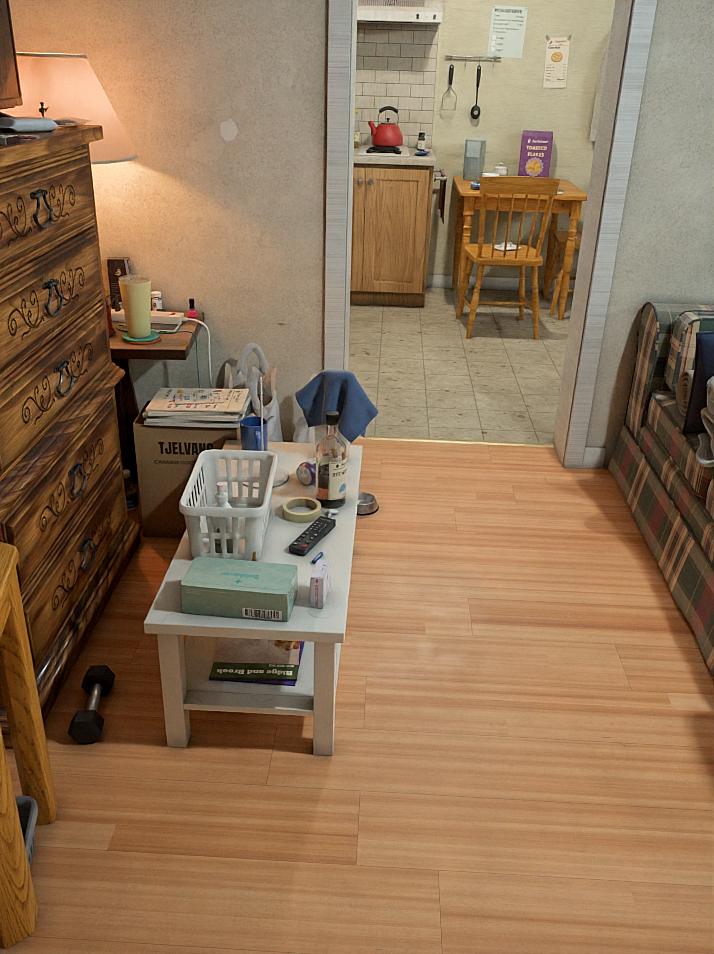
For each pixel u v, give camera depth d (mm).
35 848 1697
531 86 5351
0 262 1690
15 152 1710
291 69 2714
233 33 2665
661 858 1716
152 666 2207
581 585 2603
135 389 3179
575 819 1799
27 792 1712
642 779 1904
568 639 2358
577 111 5402
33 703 1618
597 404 3252
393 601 2499
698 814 1820
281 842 1726
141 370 3146
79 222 2114
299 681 1973
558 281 5275
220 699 1911
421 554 2740
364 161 4990
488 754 1960
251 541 1965
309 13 2646
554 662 2266
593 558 2746
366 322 5100
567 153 5514
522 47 5257
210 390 2785
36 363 1901
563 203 4967
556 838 1753
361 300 5466
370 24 5240
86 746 1948
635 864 1702
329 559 2019
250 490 2230
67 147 1979
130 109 2754
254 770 1897
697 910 1613
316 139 2809
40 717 1671
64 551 2116
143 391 3183
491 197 4921
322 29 2667
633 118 2790
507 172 5583
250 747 1959
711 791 1878
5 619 1465
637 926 1580
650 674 2232
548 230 5733
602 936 1560
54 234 1954
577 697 2144
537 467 3349
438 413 3828
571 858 1710
